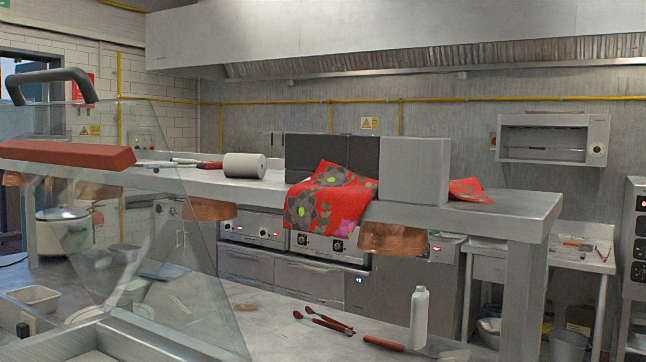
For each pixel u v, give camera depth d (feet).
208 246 12.338
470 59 10.268
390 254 2.648
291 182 2.893
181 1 14.654
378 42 8.273
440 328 8.957
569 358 8.230
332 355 4.135
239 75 14.057
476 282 10.267
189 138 15.406
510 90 10.149
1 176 20.345
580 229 9.513
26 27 10.762
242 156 3.166
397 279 9.385
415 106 11.380
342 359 4.065
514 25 7.016
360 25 8.442
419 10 7.816
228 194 2.837
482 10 7.256
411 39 7.933
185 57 11.024
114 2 12.476
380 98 11.877
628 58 8.649
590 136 8.364
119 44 12.918
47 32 11.193
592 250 8.197
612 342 9.215
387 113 11.802
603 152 8.267
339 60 11.962
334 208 2.345
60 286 5.679
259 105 14.079
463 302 9.366
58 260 6.793
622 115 9.026
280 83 13.584
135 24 13.301
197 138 15.673
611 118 9.131
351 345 4.345
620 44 8.616
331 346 4.313
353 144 2.733
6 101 5.305
